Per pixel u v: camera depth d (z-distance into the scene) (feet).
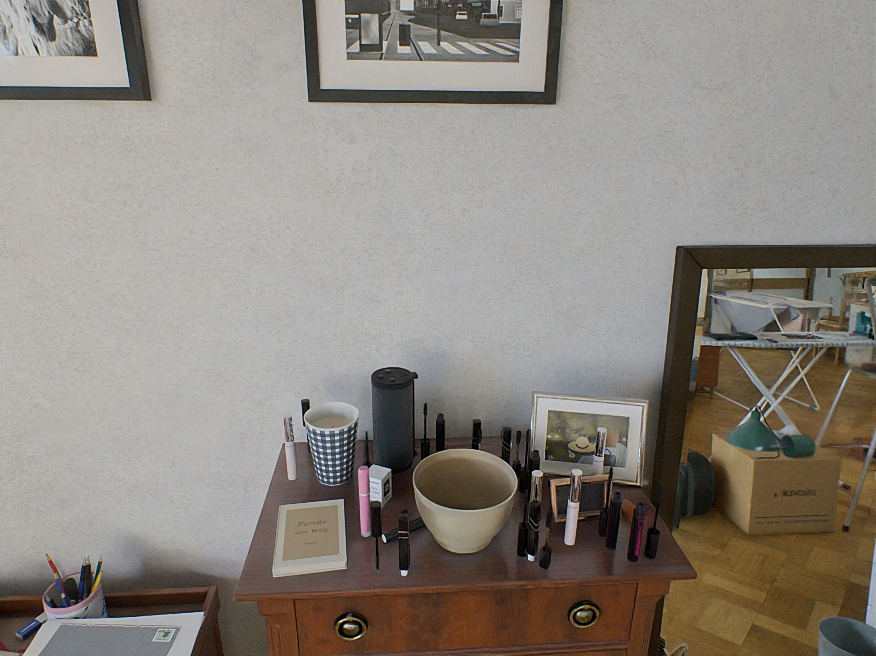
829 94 3.613
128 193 3.512
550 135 3.576
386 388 3.408
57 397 3.917
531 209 3.721
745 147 3.686
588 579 2.823
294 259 3.719
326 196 3.602
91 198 3.506
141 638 3.580
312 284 3.782
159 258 3.655
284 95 3.392
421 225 3.705
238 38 3.276
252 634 4.722
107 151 3.424
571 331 4.025
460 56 3.316
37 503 4.177
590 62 3.451
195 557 4.430
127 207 3.539
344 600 2.856
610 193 3.723
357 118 3.463
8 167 3.414
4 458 4.040
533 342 4.033
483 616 2.955
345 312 3.862
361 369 4.008
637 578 2.840
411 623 2.936
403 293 3.847
